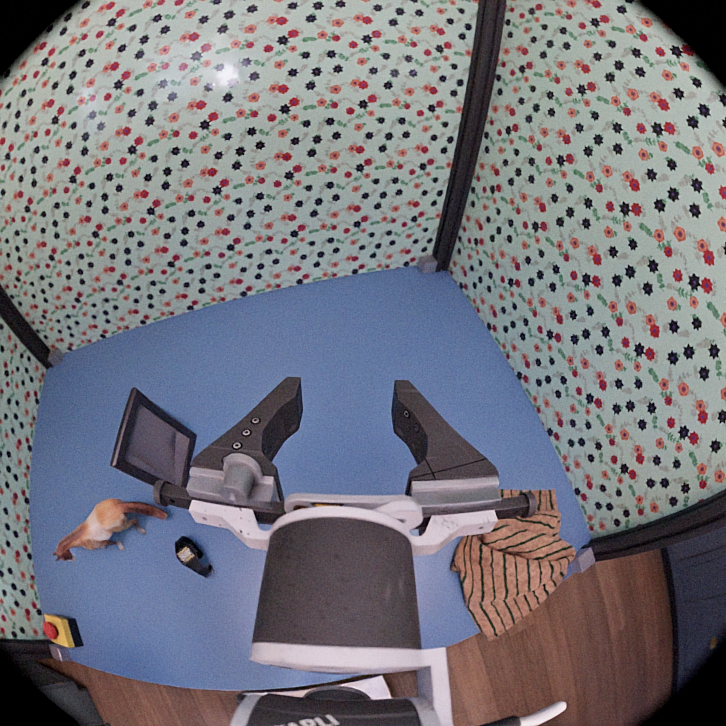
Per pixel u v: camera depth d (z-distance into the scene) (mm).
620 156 249
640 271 296
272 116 421
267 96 384
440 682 54
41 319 514
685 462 246
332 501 105
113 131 308
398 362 663
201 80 311
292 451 547
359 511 98
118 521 342
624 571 897
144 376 614
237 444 140
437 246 790
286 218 618
